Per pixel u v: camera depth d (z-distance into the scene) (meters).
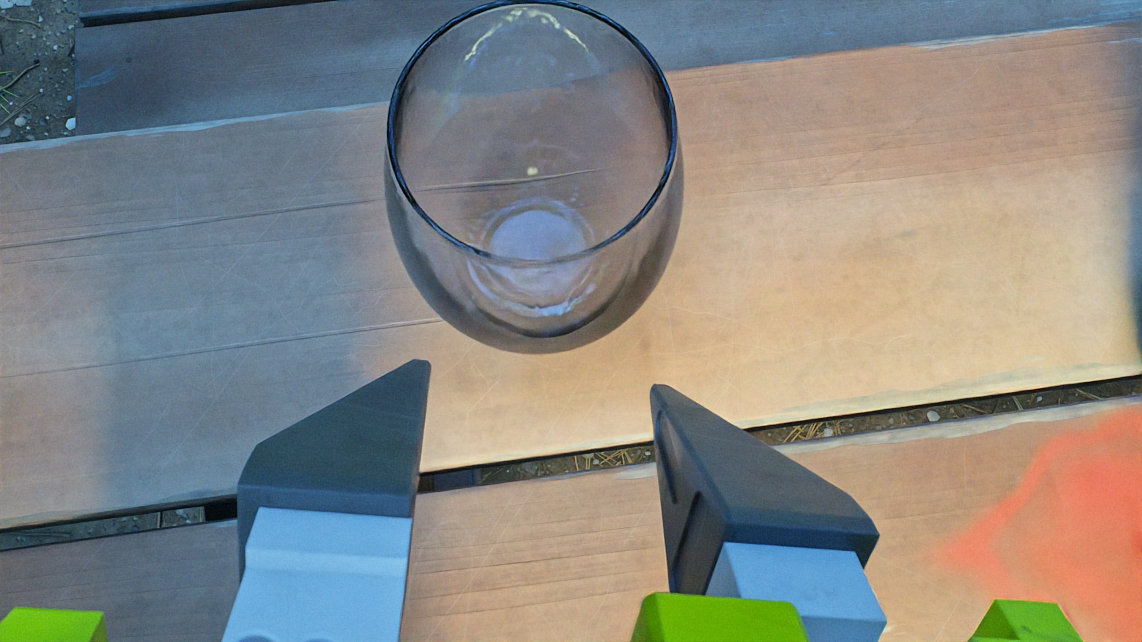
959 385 0.305
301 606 0.119
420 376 0.177
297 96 0.671
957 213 0.320
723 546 0.138
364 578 0.125
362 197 0.316
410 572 0.286
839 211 0.319
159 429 0.295
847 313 0.310
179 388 0.299
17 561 0.285
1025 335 0.310
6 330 0.302
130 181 0.315
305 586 0.122
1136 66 0.335
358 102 0.671
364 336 0.304
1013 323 0.310
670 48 0.687
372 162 0.319
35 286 0.306
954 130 0.327
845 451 0.299
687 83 0.329
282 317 0.305
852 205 0.319
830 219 0.318
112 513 0.293
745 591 0.130
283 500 0.127
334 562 0.123
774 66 0.332
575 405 0.300
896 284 0.313
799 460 0.298
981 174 0.323
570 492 0.294
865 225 0.318
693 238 0.315
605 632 0.284
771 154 0.323
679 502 0.163
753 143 0.324
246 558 0.122
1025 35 0.337
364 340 0.304
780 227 0.317
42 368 0.299
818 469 0.297
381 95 0.672
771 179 0.321
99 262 0.308
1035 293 0.313
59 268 0.307
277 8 0.688
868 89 0.330
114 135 0.319
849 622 0.129
